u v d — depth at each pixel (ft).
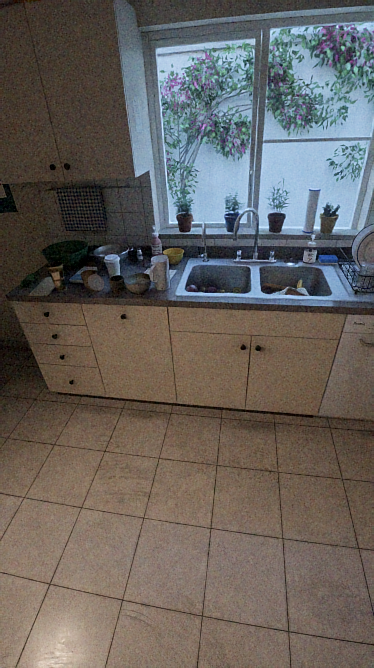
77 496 5.565
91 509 5.363
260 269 6.165
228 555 4.679
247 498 5.381
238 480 5.660
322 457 5.931
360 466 5.727
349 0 4.187
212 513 5.207
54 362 6.719
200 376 6.234
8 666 3.735
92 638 3.949
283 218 6.121
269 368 5.822
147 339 5.904
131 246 6.548
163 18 4.644
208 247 6.615
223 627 3.983
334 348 5.328
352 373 5.551
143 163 5.435
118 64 4.231
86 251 6.547
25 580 4.520
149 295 5.422
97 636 3.964
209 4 4.466
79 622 4.093
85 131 4.797
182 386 6.486
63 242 6.889
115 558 4.723
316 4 4.273
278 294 5.708
